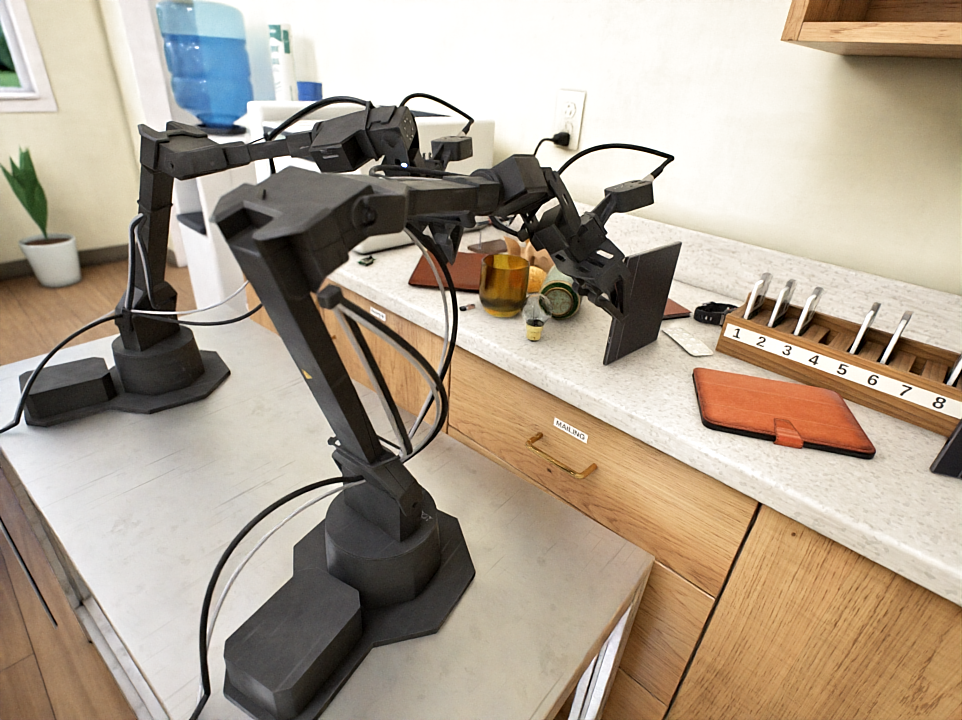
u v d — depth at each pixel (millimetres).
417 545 554
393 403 438
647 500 696
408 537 562
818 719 622
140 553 621
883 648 543
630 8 998
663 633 752
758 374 740
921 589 501
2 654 1222
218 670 510
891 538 483
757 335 746
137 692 1030
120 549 624
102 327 2635
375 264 1037
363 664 524
